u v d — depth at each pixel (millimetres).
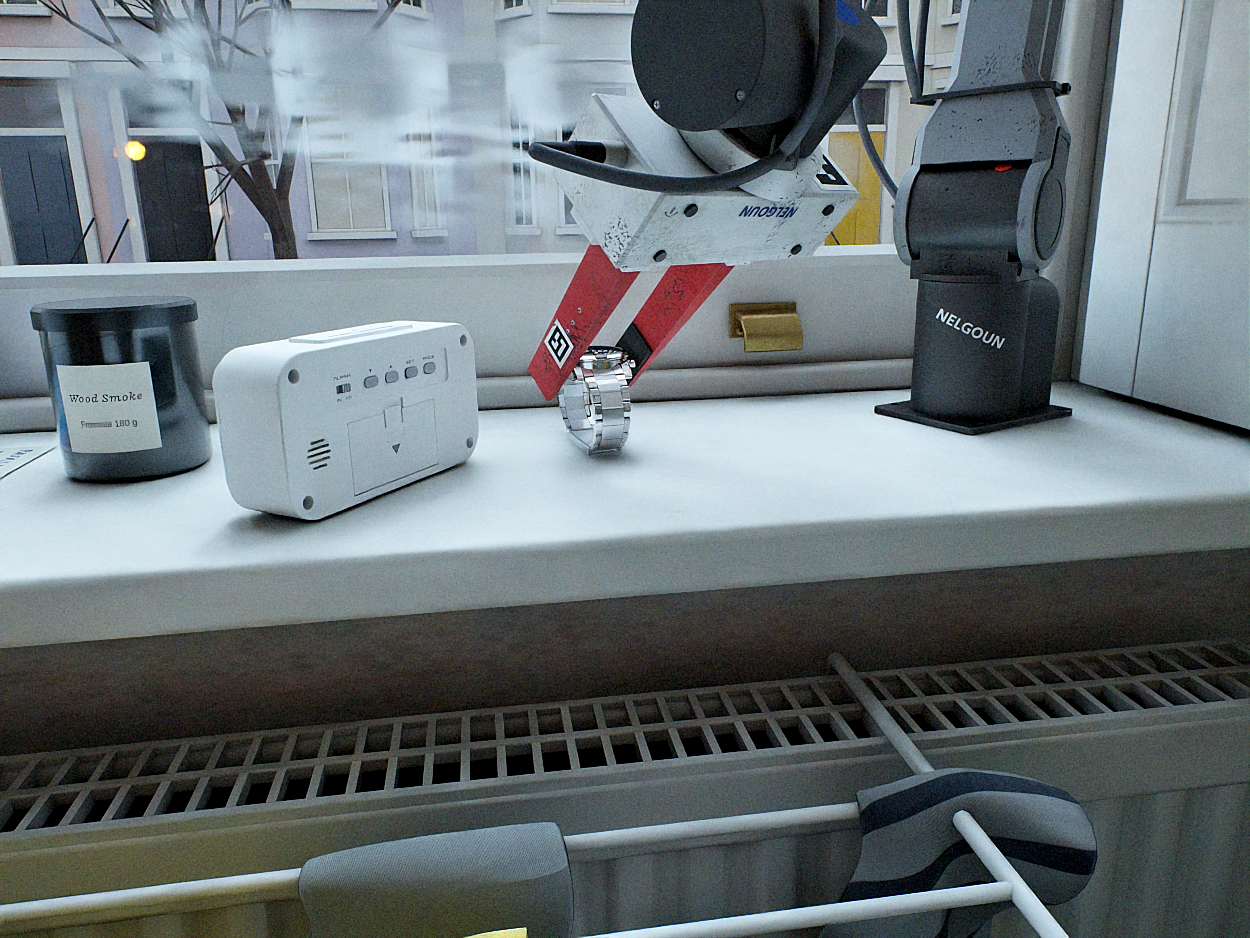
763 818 359
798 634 516
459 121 618
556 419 599
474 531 391
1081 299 680
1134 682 469
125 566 360
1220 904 477
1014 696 460
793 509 412
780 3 313
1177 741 444
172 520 413
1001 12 527
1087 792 444
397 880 330
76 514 424
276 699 477
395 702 488
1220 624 559
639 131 382
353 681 481
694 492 440
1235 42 516
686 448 520
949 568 412
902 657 530
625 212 381
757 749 416
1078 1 624
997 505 413
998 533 409
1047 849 356
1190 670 479
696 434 552
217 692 471
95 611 356
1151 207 574
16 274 590
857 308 677
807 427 564
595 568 384
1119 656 500
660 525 395
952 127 544
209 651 465
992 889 322
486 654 489
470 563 375
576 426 552
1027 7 518
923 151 555
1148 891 467
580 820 404
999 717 445
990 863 335
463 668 489
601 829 407
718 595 502
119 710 466
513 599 382
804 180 400
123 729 469
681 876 425
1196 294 543
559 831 345
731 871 431
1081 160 658
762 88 320
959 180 537
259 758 426
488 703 497
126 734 470
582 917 420
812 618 514
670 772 406
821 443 526
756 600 506
